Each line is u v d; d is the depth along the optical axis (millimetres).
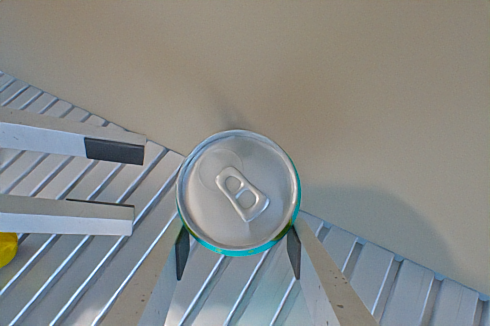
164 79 312
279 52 214
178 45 263
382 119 210
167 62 289
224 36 229
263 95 254
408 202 258
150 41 279
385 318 296
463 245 262
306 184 319
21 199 153
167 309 139
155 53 288
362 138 232
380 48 175
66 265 364
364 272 320
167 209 384
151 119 395
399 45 169
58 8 318
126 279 342
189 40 252
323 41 191
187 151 410
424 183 233
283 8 188
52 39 376
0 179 437
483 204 219
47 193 415
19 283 352
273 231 163
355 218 318
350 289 116
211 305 318
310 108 237
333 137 248
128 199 397
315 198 330
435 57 164
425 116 192
